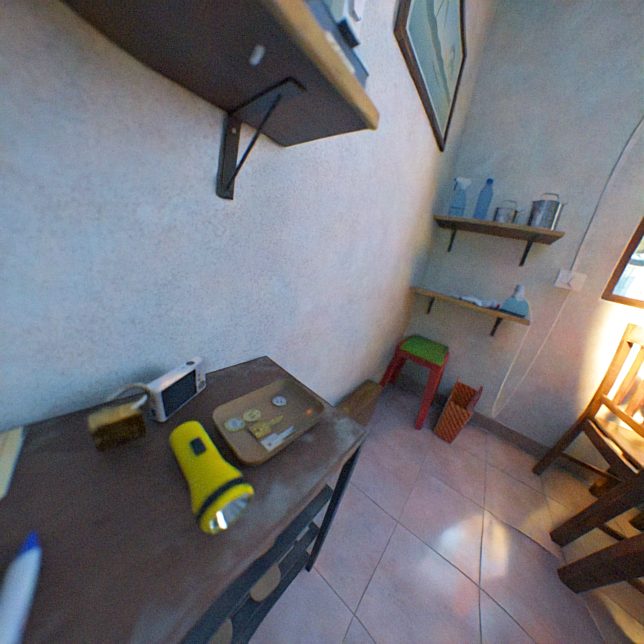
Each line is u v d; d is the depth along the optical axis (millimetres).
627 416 612
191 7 127
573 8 767
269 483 219
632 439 668
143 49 166
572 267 897
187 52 164
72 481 165
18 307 176
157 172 231
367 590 483
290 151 359
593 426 746
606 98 740
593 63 749
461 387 1287
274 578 334
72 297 207
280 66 169
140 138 206
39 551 126
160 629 110
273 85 196
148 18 140
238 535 166
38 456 175
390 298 1037
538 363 1045
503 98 951
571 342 941
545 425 1042
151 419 256
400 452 987
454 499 783
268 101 220
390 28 417
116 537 141
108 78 171
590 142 785
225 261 344
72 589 117
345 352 843
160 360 312
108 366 257
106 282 229
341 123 247
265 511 191
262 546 163
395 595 479
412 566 549
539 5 818
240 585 231
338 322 715
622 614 520
